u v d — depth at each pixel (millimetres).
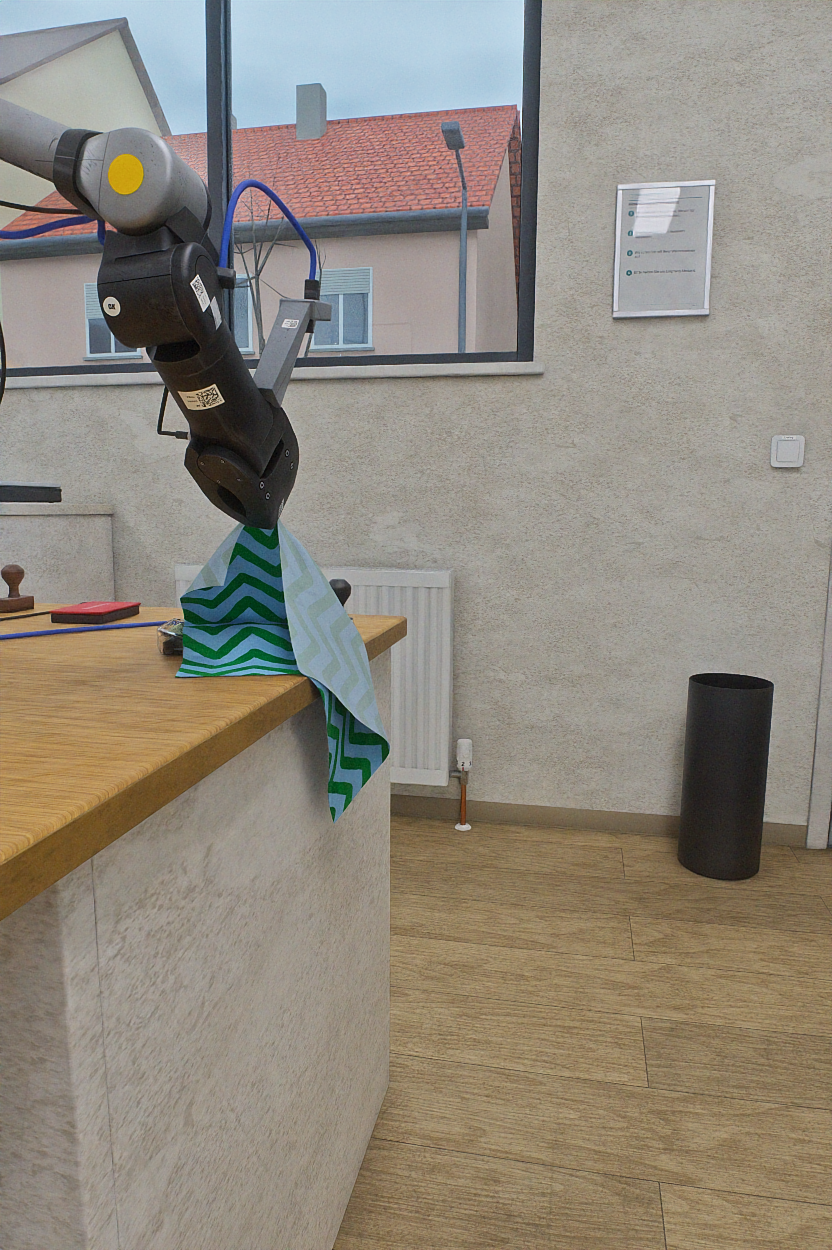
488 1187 1045
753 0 1888
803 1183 1048
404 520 2237
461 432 2172
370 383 2201
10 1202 451
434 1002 1451
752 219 1959
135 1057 491
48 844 369
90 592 2310
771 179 1938
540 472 2147
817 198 1924
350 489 2254
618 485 2112
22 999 428
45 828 372
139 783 447
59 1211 445
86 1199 442
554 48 1990
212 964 597
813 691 2089
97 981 448
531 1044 1336
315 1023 853
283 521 2306
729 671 2124
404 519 2237
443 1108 1188
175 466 2346
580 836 2210
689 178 1974
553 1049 1324
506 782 2287
